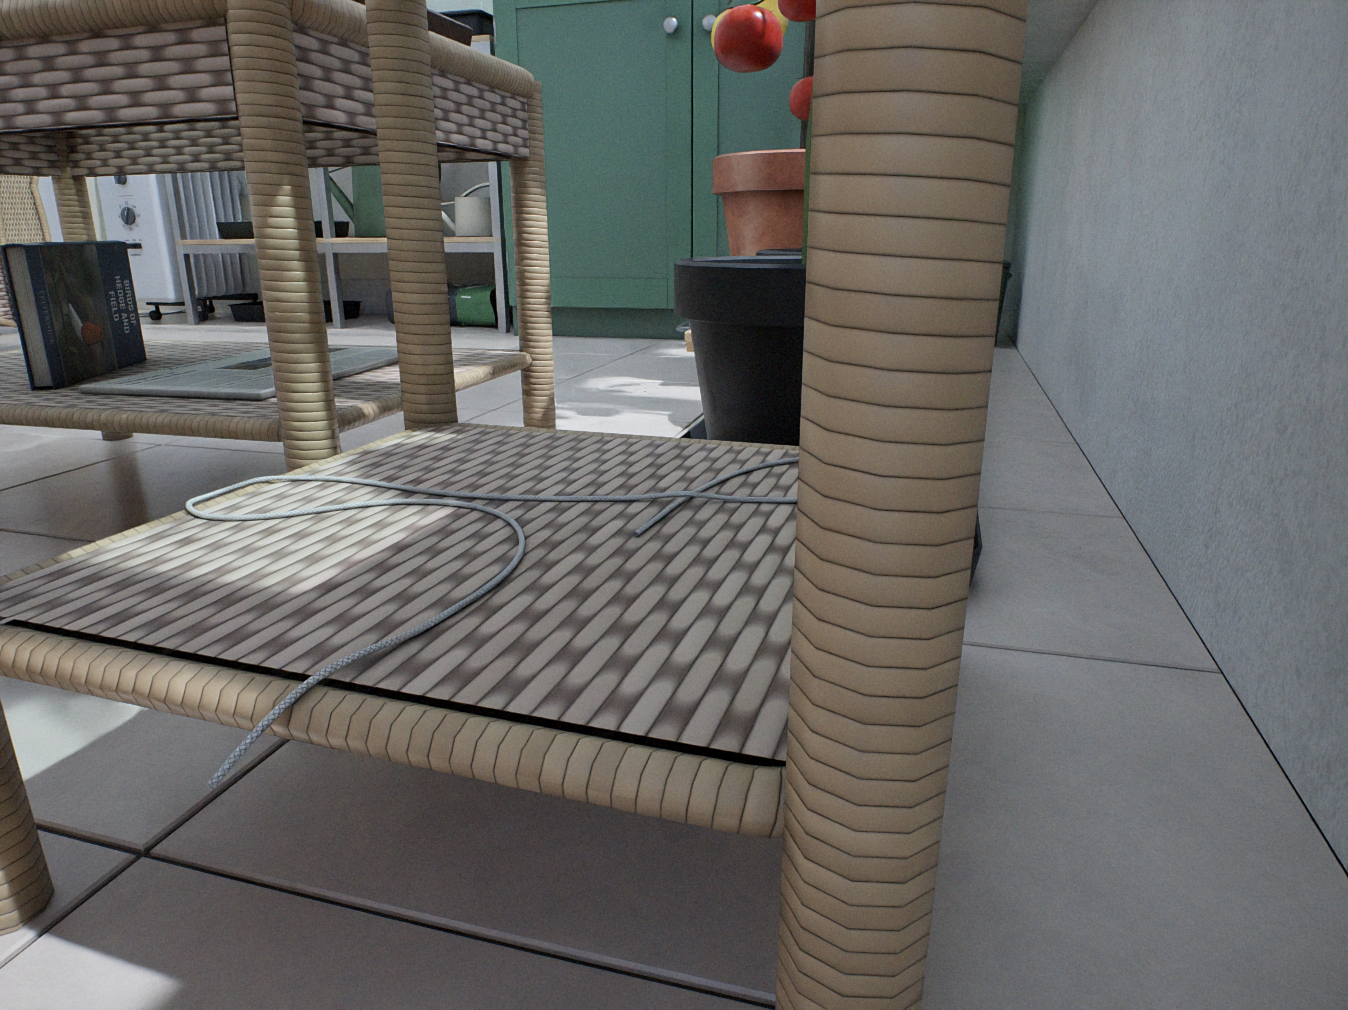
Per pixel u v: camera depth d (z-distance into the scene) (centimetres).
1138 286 89.1
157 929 35.9
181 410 69.7
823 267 17.3
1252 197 57.9
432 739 24.9
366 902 37.6
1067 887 38.0
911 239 16.0
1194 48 74.5
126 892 37.9
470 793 44.8
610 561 37.3
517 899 37.6
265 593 34.1
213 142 104.8
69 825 42.2
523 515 43.4
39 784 45.4
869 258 16.4
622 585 34.8
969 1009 32.1
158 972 33.8
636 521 42.4
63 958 34.3
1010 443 117.4
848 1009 21.6
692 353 203.8
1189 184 73.2
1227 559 57.4
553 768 23.7
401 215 58.5
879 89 15.5
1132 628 62.8
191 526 42.0
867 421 17.2
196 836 41.5
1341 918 36.0
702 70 204.0
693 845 40.9
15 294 77.0
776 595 33.7
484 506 43.8
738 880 38.7
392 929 36.0
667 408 141.3
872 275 16.4
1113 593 68.9
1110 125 111.0
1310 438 46.4
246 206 311.2
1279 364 51.3
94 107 60.3
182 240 267.7
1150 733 49.7
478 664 28.5
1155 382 79.5
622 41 207.4
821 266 17.3
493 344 222.3
